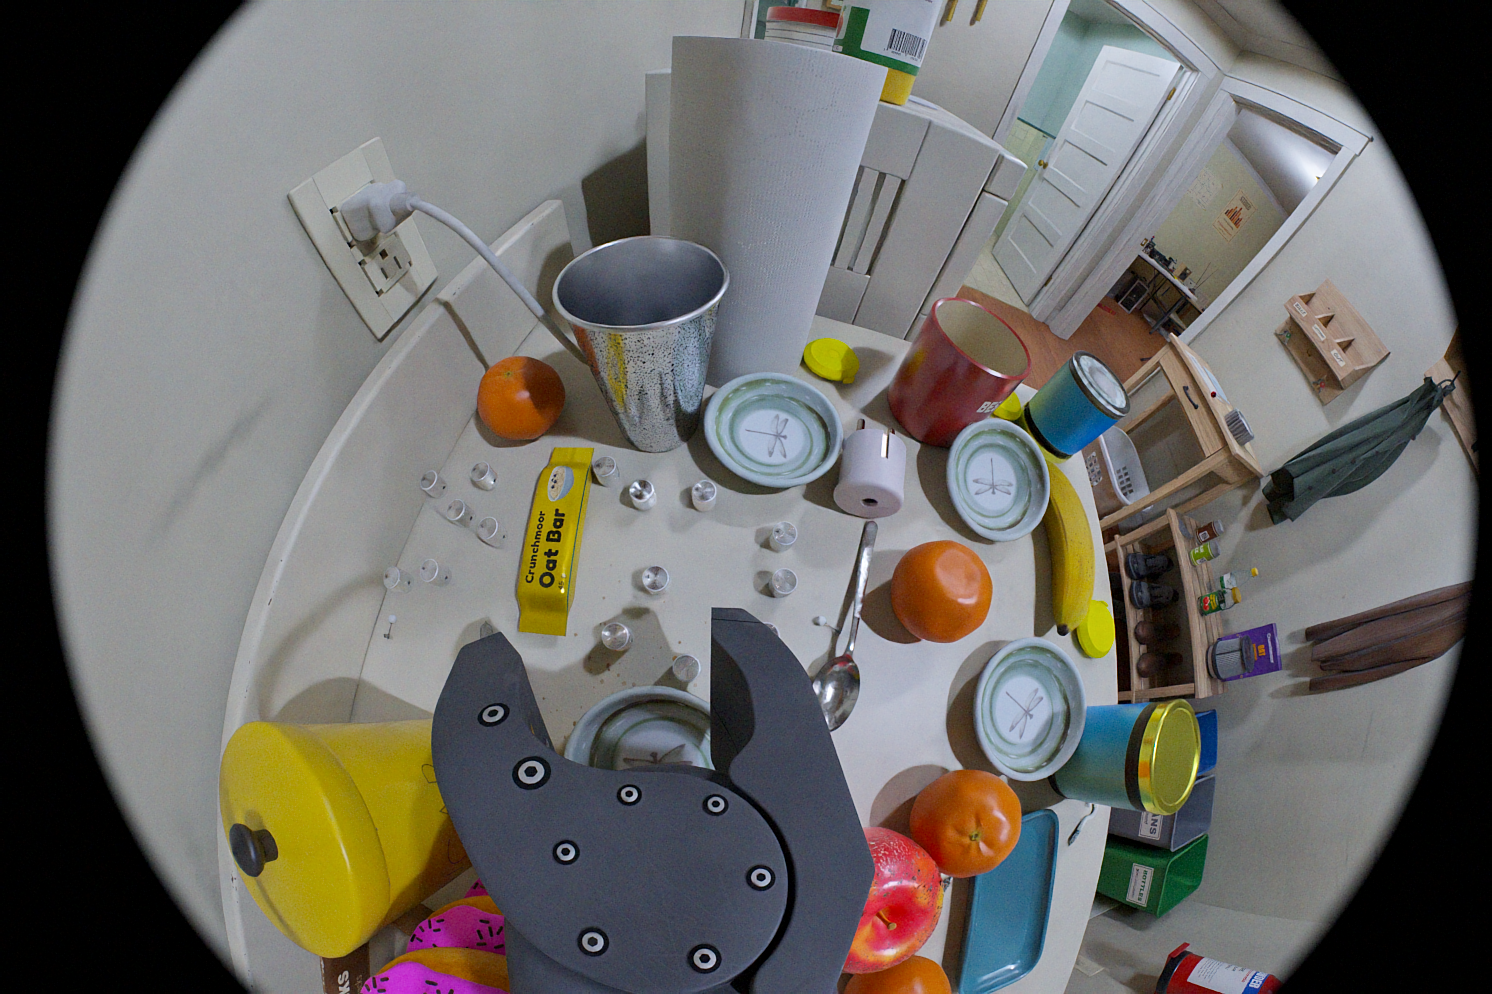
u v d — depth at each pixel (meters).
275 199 0.058
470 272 0.202
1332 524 0.387
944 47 0.944
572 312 0.172
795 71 0.098
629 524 0.233
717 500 0.249
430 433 0.207
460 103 0.132
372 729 0.098
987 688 0.203
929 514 0.266
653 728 0.175
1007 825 0.125
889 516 0.261
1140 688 0.921
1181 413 1.133
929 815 0.146
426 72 0.093
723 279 0.166
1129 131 0.981
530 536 0.200
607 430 0.261
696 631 0.210
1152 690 0.841
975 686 0.213
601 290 0.190
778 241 0.179
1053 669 0.205
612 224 0.423
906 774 0.184
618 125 0.325
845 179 0.158
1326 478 0.384
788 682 0.092
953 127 0.206
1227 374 0.865
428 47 0.081
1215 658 0.661
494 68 0.136
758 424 0.270
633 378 0.177
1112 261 1.537
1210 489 0.954
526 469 0.239
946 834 0.133
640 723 0.175
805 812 0.056
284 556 0.103
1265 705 0.491
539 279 0.280
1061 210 1.733
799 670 0.097
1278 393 0.620
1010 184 0.224
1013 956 0.112
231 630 0.076
